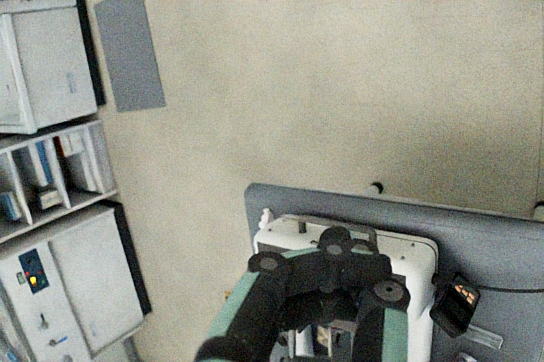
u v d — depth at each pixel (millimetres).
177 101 1923
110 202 2630
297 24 1406
